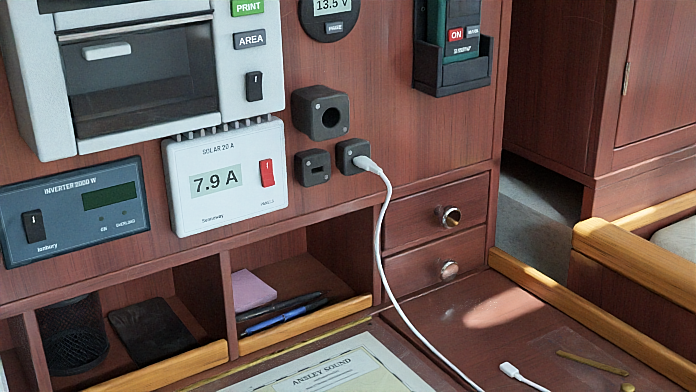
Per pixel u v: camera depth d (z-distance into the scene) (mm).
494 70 954
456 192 991
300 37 791
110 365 894
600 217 999
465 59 872
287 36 783
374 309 985
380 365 889
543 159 1036
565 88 973
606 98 927
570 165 998
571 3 932
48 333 853
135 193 746
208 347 872
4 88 656
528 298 1001
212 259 857
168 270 1005
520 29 1013
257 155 787
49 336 929
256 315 966
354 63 838
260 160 791
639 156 1005
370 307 989
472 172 994
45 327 941
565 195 1114
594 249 949
